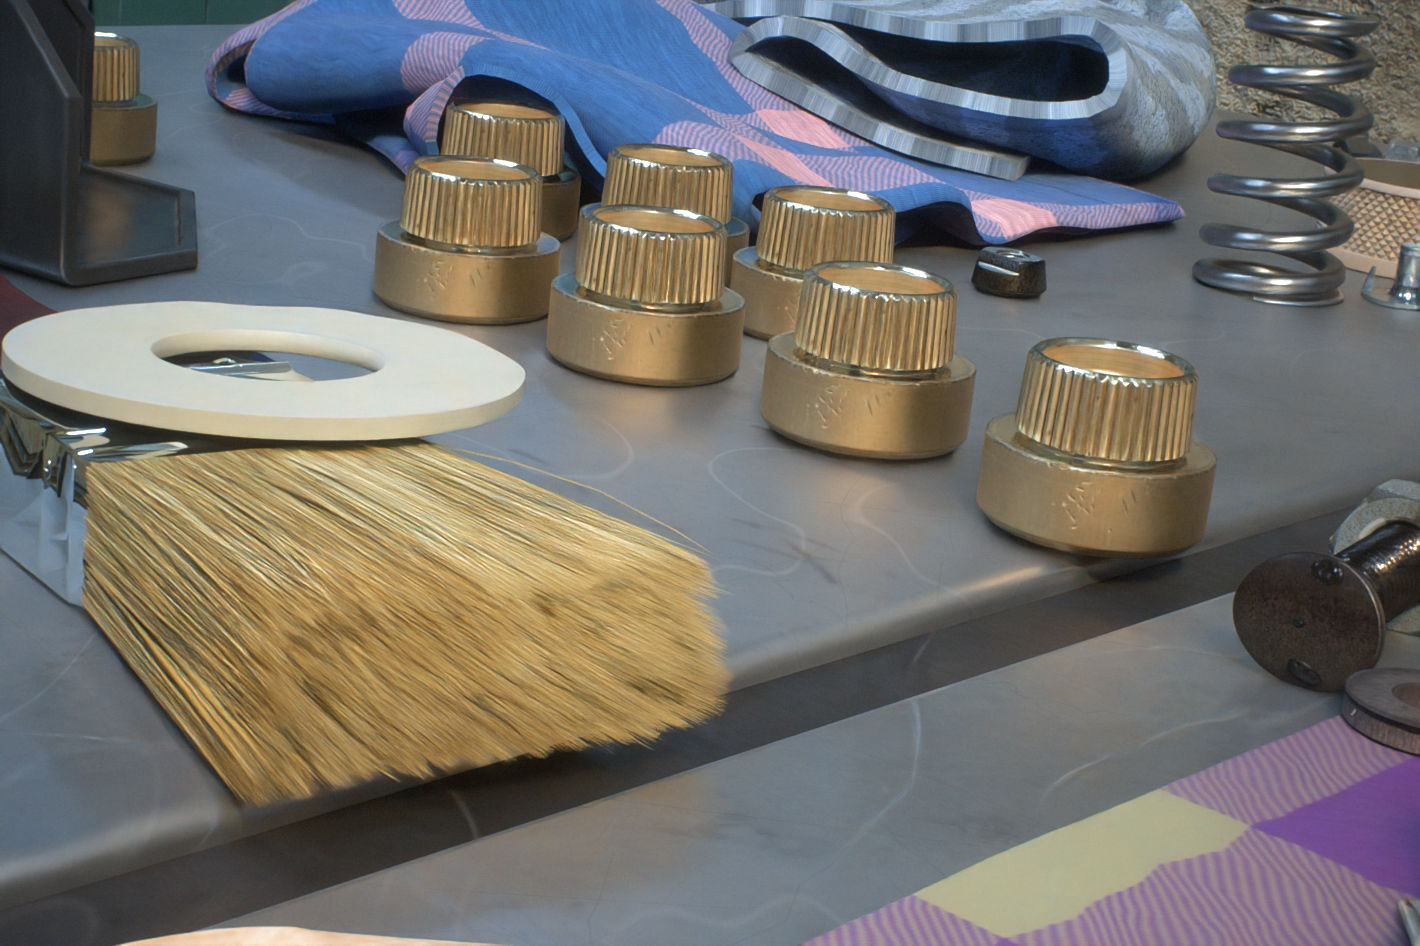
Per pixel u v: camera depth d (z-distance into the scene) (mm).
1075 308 469
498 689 233
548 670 235
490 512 255
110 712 243
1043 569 320
